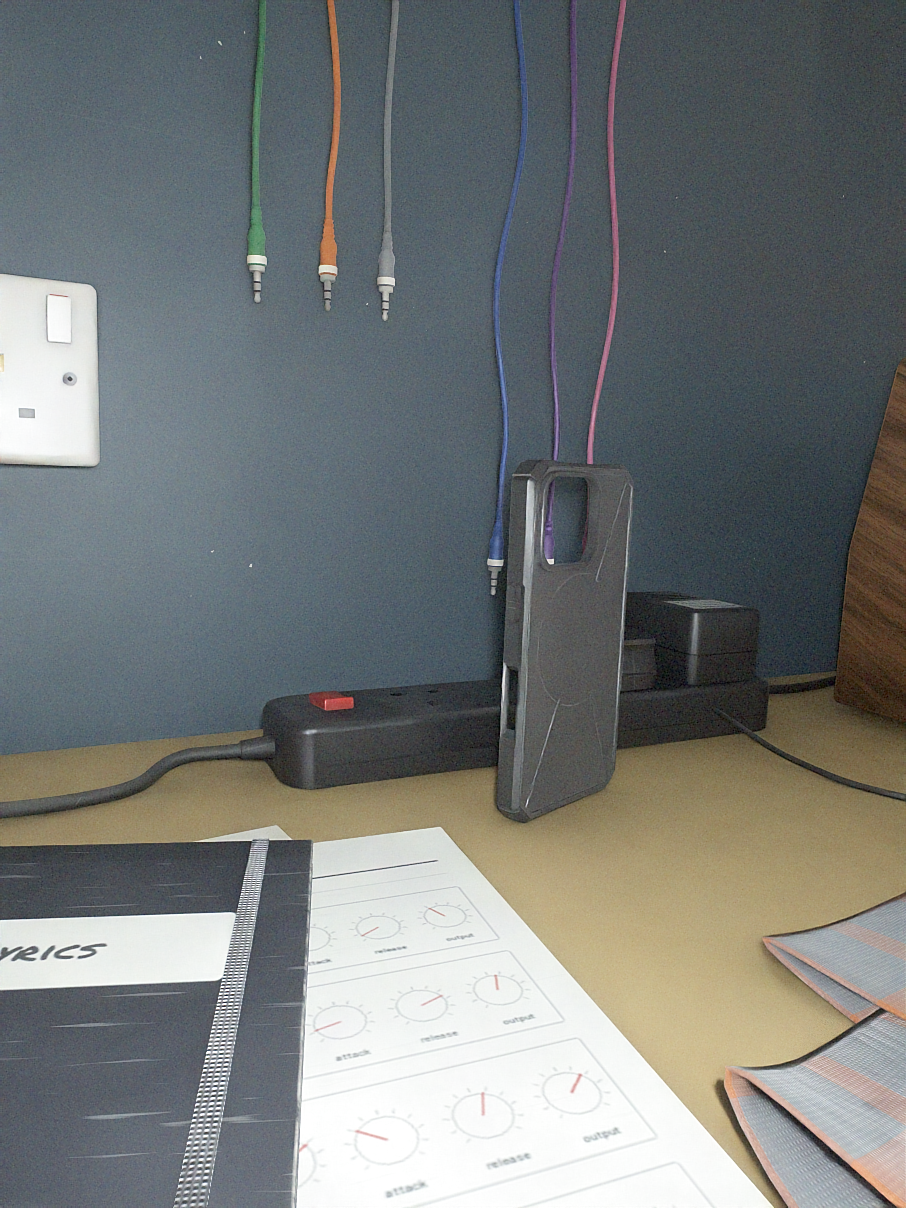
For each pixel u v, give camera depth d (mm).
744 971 268
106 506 464
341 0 481
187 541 486
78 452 416
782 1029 240
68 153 432
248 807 382
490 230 542
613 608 403
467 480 560
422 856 333
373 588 541
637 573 635
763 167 634
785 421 680
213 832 355
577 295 578
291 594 518
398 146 508
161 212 455
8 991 220
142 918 257
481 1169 184
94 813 370
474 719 439
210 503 488
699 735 509
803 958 259
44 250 433
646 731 491
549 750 379
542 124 548
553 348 510
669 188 599
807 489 702
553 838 362
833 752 494
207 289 471
